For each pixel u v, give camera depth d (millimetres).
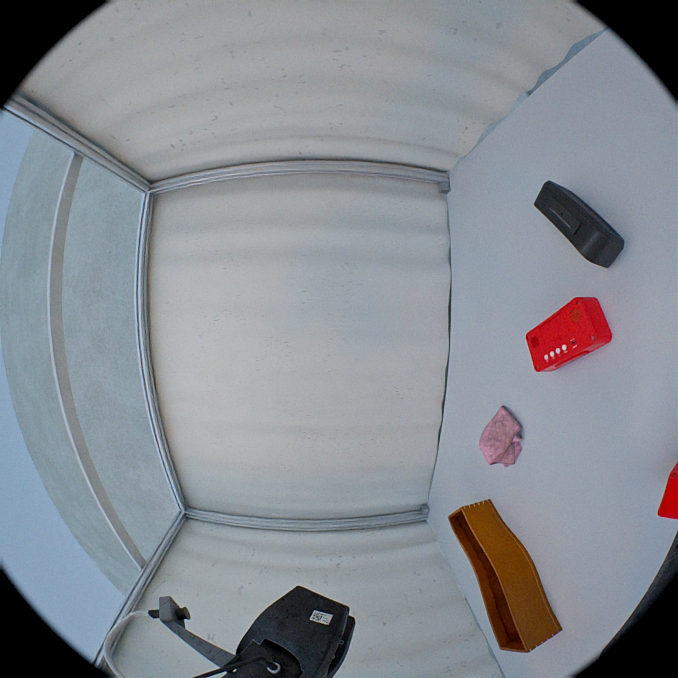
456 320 640
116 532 345
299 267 631
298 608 144
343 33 181
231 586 439
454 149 468
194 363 648
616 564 90
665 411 106
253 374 666
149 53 131
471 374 563
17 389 733
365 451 714
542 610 150
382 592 457
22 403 750
